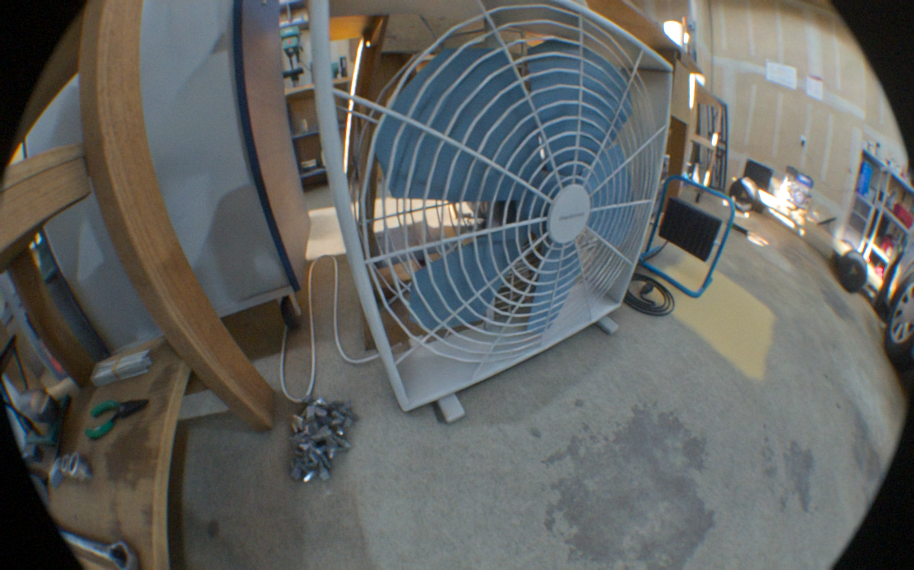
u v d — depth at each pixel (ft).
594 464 0.950
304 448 0.970
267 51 1.077
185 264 0.722
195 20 0.383
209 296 1.271
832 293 1.450
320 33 0.345
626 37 0.608
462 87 0.641
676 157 2.302
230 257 1.251
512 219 1.152
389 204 4.102
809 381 0.742
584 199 0.968
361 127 6.195
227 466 0.846
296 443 1.006
